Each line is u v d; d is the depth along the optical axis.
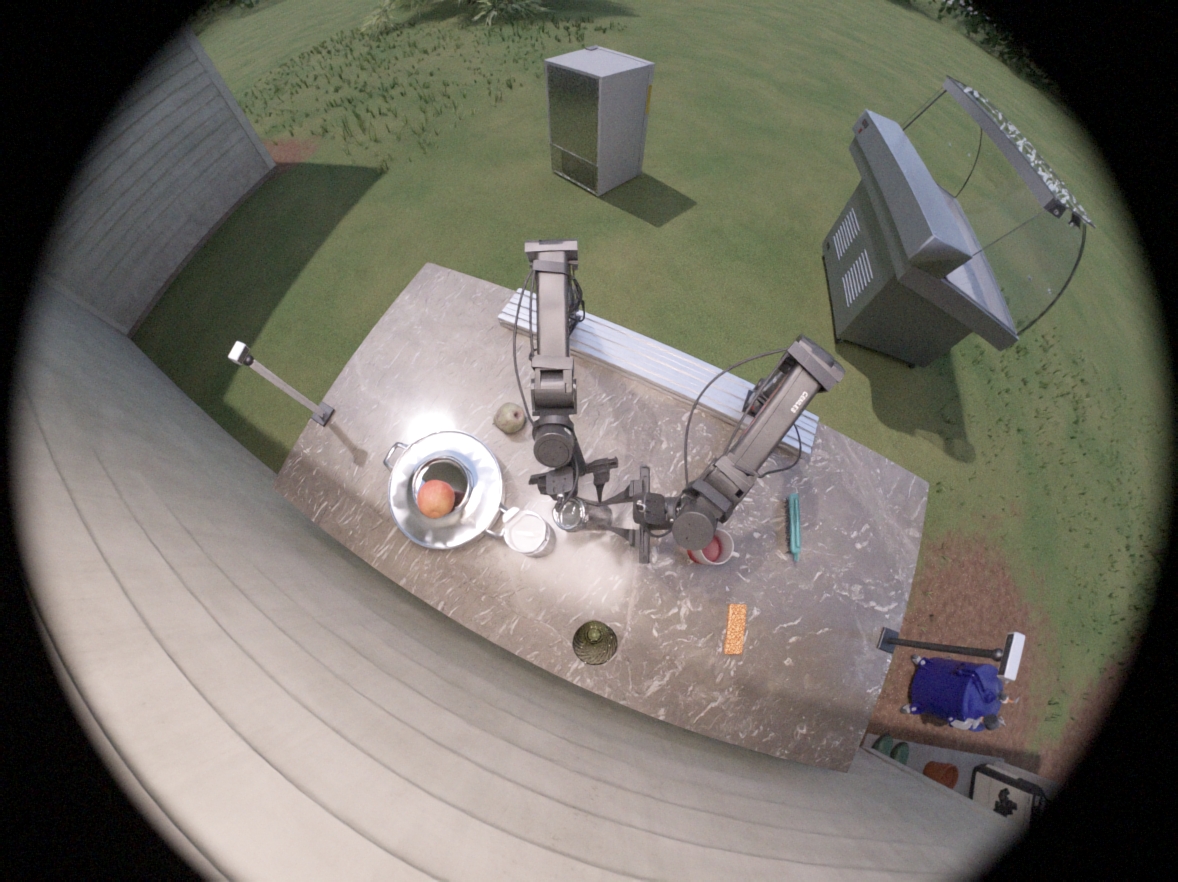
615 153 2.078
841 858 0.377
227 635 0.359
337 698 0.408
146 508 0.463
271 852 0.149
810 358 0.504
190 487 0.707
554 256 0.574
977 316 1.176
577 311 0.949
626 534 0.634
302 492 0.894
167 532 0.460
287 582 0.656
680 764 0.679
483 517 0.832
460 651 0.865
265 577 0.596
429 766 0.376
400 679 0.577
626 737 0.760
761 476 0.556
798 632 0.801
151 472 0.596
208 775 0.172
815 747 0.697
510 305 1.046
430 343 1.049
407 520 0.824
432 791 0.333
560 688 0.933
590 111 1.761
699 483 0.580
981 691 0.968
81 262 1.390
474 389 1.001
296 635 0.499
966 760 1.153
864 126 1.354
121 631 0.222
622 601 0.831
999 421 1.822
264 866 0.136
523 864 0.265
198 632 0.323
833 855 0.385
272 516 1.000
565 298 0.586
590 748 0.641
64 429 0.404
